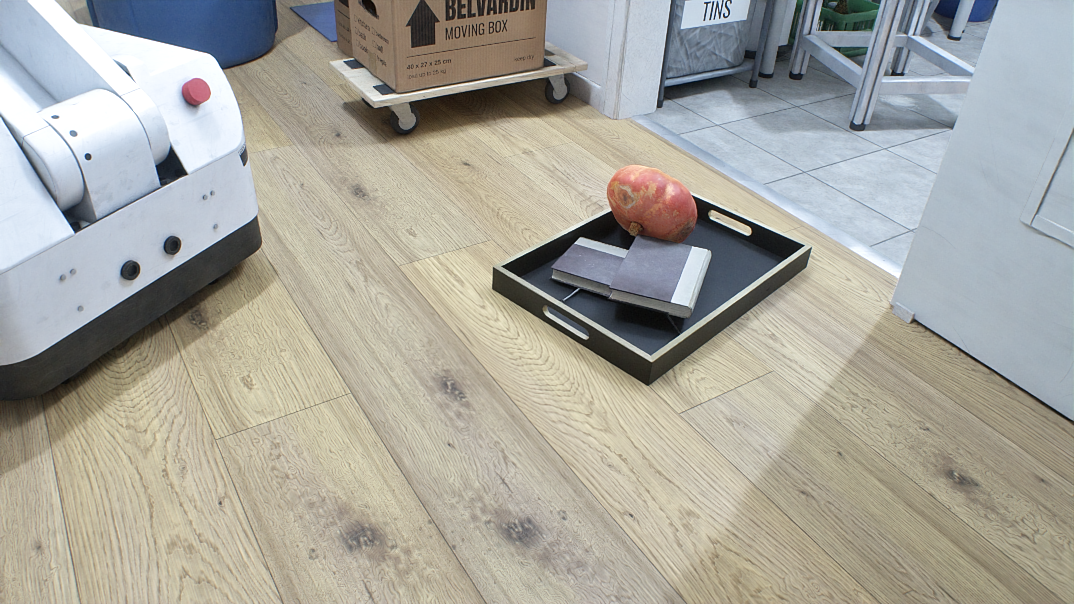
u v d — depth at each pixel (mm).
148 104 1133
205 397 1156
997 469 1112
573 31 2113
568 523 1005
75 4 2691
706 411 1184
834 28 2494
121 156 1096
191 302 1341
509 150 1879
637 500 1040
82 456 1052
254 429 1110
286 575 922
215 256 1307
